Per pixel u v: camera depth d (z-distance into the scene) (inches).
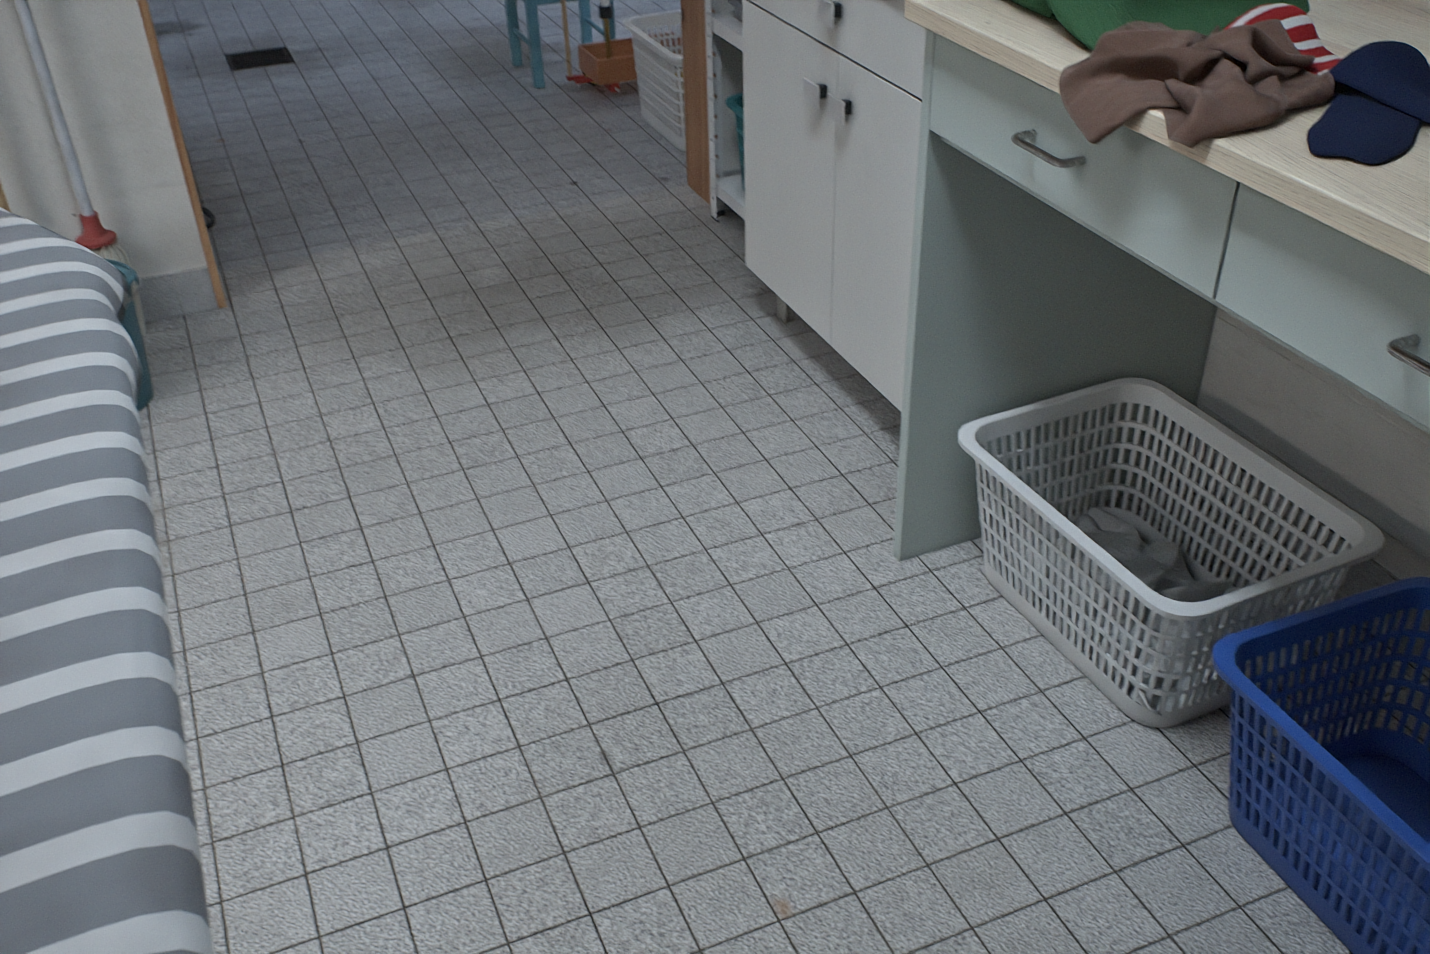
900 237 87.42
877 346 94.33
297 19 197.59
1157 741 73.61
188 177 113.57
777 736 74.68
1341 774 57.72
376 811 71.05
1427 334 44.82
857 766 72.73
